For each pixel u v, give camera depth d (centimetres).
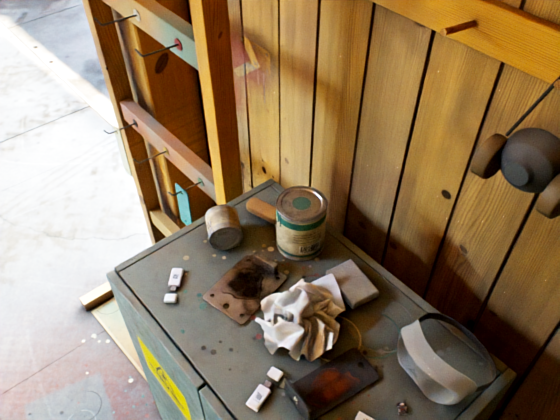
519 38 84.0
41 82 331.2
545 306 110.0
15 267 235.2
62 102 317.1
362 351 104.2
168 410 149.0
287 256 119.5
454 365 102.3
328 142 139.5
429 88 105.4
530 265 107.7
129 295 113.9
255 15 137.5
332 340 102.1
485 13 86.3
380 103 117.6
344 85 124.0
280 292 113.7
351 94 123.6
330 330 104.1
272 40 137.0
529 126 92.6
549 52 81.5
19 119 306.3
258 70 148.1
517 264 110.1
